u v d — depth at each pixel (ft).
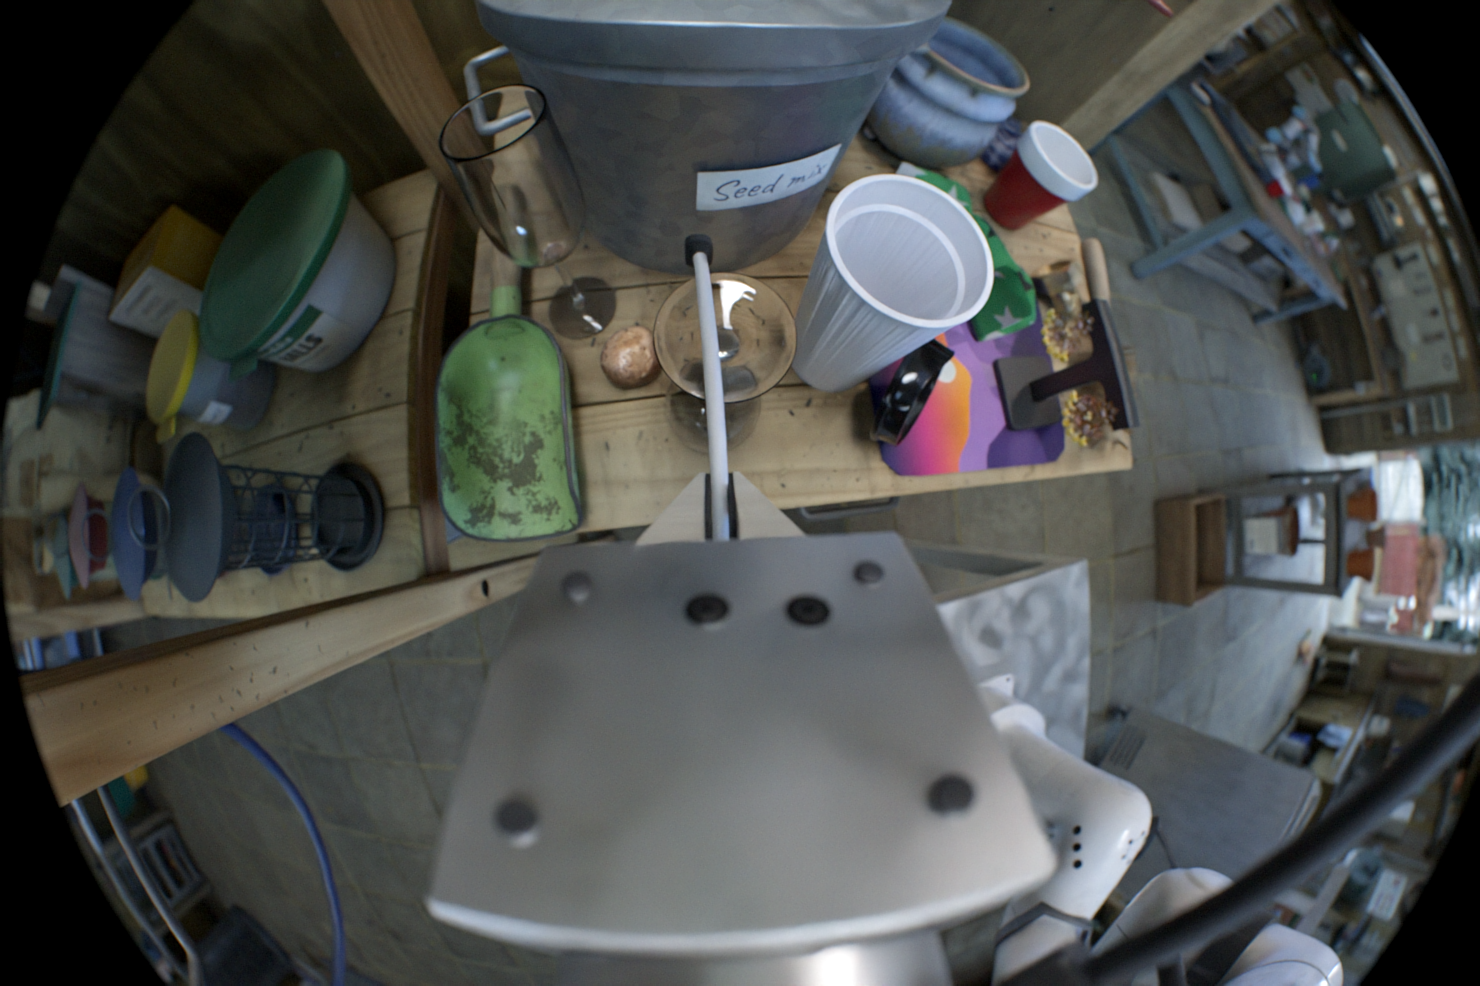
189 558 0.417
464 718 3.592
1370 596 6.912
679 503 0.497
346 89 0.684
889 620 0.261
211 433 0.957
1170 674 4.897
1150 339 4.901
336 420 1.099
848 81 0.533
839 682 0.223
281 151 0.735
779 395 1.198
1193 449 5.013
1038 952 0.624
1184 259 4.197
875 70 0.516
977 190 1.324
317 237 0.673
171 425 0.567
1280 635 5.723
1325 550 2.770
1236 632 5.269
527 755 0.177
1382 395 3.927
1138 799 0.788
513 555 3.139
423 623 0.894
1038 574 1.707
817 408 1.215
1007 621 1.665
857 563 0.297
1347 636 5.475
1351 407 5.222
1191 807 2.728
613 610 0.262
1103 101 1.144
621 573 0.291
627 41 0.369
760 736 0.197
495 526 1.062
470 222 1.437
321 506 1.043
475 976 3.342
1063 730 1.718
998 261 1.287
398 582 1.125
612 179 0.749
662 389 1.157
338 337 0.973
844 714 0.207
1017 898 0.862
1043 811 0.991
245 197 0.796
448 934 3.350
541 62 0.433
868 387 1.237
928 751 0.187
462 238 1.922
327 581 1.077
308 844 3.048
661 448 1.155
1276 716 5.863
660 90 0.490
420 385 1.204
